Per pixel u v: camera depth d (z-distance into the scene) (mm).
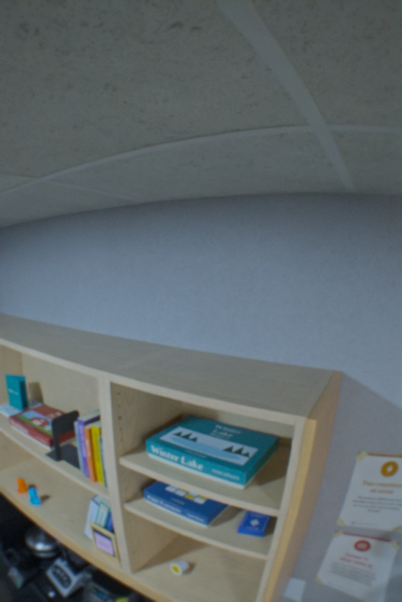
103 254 1183
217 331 983
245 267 927
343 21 177
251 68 275
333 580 819
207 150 554
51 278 1345
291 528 565
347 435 811
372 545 757
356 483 794
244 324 941
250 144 512
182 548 1015
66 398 1347
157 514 785
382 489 752
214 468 715
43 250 1364
